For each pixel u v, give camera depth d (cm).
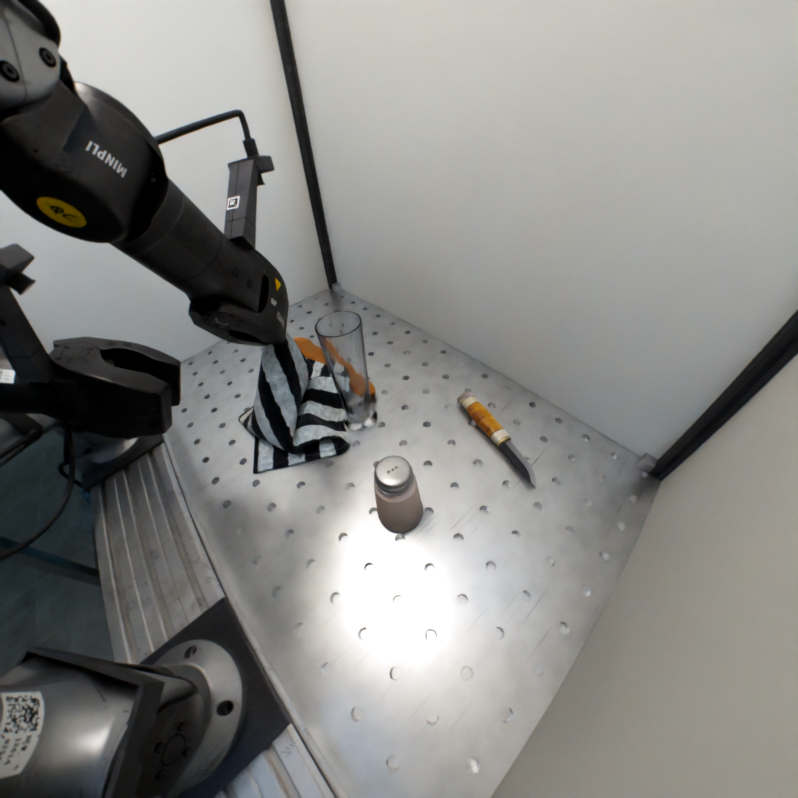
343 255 70.7
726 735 8.8
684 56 17.5
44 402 22.9
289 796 17.3
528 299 41.8
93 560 107.0
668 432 35.5
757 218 19.7
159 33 32.9
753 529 15.1
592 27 20.0
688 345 28.9
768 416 20.4
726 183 20.0
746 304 23.1
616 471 39.5
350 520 37.1
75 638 86.6
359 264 68.0
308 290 77.3
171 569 28.8
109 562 29.0
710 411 28.8
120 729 11.1
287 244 66.4
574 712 18.9
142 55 33.1
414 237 51.1
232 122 45.7
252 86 44.5
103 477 36.4
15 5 7.8
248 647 23.6
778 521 13.5
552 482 40.5
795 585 10.4
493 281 44.6
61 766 9.4
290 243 66.8
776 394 20.9
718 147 19.1
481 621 28.5
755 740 7.9
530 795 15.6
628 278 30.2
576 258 33.5
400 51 32.5
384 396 51.8
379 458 43.4
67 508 123.8
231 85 42.4
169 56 35.1
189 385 56.4
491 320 49.3
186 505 36.7
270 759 18.8
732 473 21.1
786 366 21.5
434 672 25.5
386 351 60.2
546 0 20.8
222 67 40.1
